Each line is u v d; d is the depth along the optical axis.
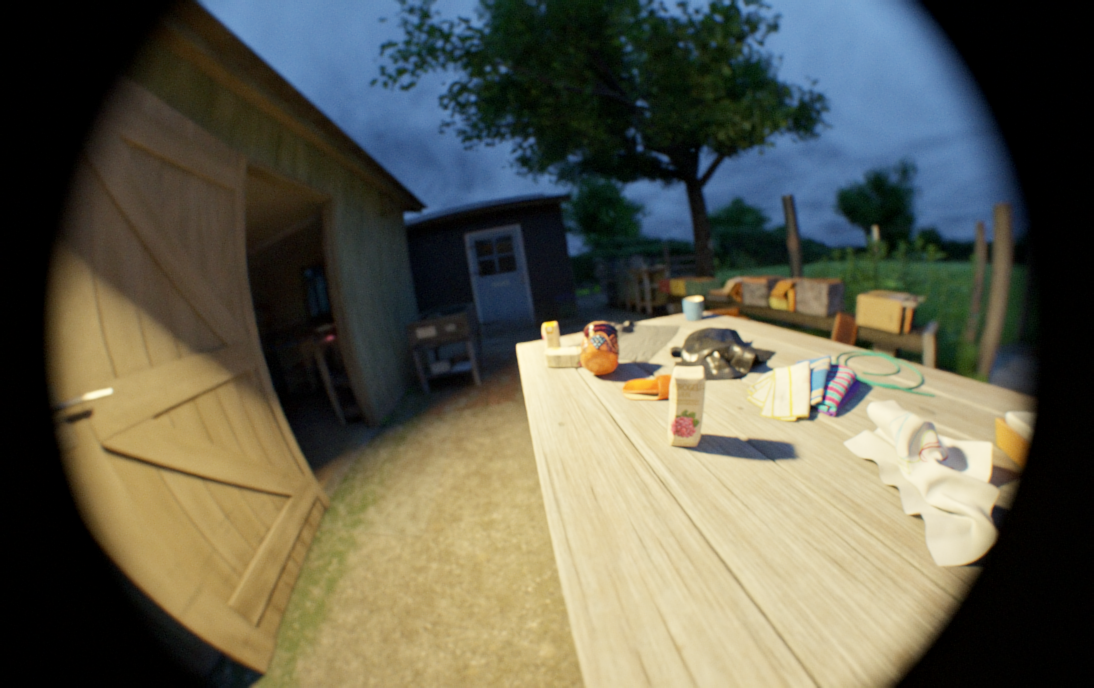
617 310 6.037
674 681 0.052
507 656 0.377
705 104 2.184
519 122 3.370
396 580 0.627
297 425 1.981
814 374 0.281
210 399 0.436
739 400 0.356
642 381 0.490
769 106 1.904
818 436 0.204
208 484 0.312
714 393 0.402
